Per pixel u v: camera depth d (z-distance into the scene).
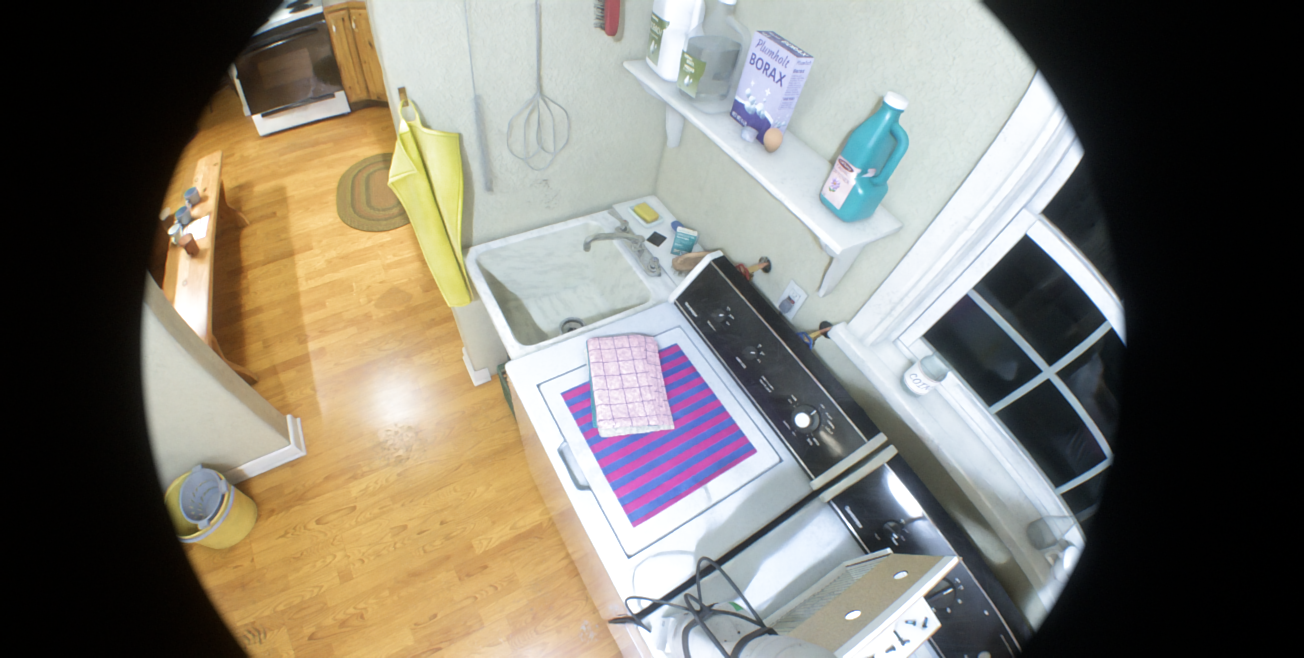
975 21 0.603
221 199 2.239
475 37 0.950
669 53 1.063
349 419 1.886
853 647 0.554
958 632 0.810
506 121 1.166
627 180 1.586
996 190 0.699
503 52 1.013
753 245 1.339
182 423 1.269
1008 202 0.712
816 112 0.975
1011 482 0.917
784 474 1.051
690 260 1.457
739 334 1.173
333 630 1.413
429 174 1.138
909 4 0.692
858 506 0.968
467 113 1.089
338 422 1.869
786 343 1.095
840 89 0.899
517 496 1.808
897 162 0.748
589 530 0.919
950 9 0.631
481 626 1.514
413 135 1.038
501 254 1.469
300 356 2.023
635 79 1.269
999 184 0.691
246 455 1.583
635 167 1.556
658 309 1.300
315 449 1.783
